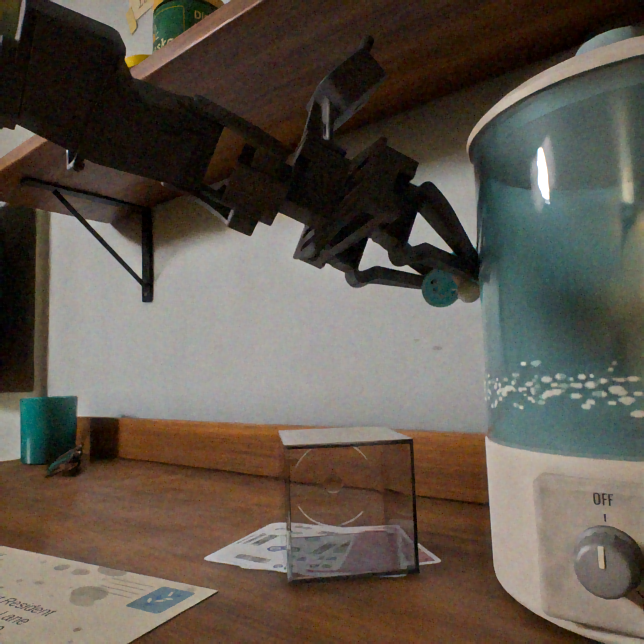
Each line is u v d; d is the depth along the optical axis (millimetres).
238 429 647
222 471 662
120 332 890
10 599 291
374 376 572
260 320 685
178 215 807
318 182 348
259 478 609
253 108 545
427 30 429
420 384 537
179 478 626
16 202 801
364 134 598
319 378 619
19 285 1151
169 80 488
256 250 696
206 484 586
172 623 257
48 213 1083
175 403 786
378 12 406
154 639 242
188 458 703
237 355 708
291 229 659
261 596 284
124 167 312
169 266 814
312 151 349
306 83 501
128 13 926
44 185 725
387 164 296
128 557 354
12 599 291
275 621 255
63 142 290
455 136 528
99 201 798
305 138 351
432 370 529
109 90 279
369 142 593
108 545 382
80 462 778
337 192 351
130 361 866
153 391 822
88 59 269
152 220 849
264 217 328
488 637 233
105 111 288
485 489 453
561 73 238
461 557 332
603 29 436
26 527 437
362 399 580
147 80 487
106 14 979
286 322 656
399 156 299
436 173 539
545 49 461
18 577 324
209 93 513
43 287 1079
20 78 263
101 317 931
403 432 506
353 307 594
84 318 968
